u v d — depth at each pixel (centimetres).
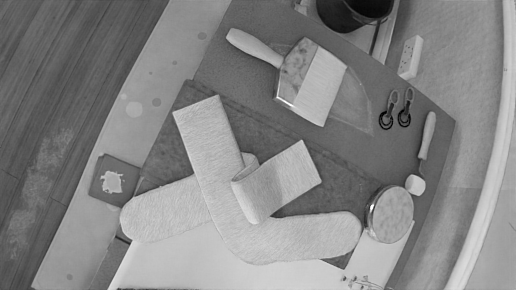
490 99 59.9
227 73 68.3
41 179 140.6
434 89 88.8
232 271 66.2
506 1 53.1
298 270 66.3
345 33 143.6
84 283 138.3
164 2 144.5
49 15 144.3
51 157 141.2
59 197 140.4
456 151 69.3
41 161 141.1
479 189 55.6
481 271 44.5
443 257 59.0
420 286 61.9
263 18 68.9
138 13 144.2
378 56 135.9
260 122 67.4
